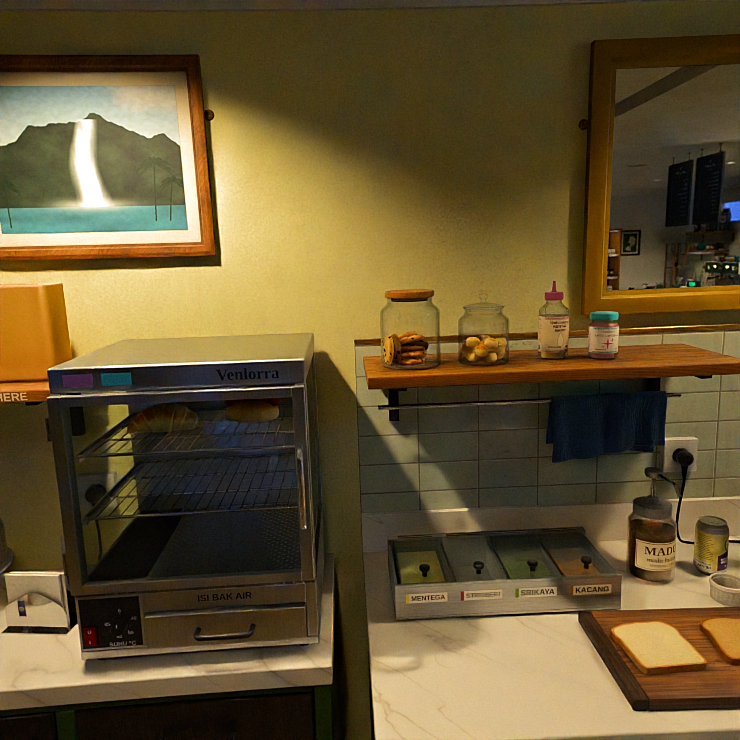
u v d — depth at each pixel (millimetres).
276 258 1470
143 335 1488
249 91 1402
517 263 1500
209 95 1400
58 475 1110
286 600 1193
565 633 1243
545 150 1457
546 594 1297
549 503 1613
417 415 1553
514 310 1521
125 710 1197
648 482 1615
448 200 1466
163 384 1107
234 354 1184
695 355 1381
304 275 1481
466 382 1267
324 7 1370
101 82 1379
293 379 1117
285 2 1364
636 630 1190
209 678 1161
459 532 1488
